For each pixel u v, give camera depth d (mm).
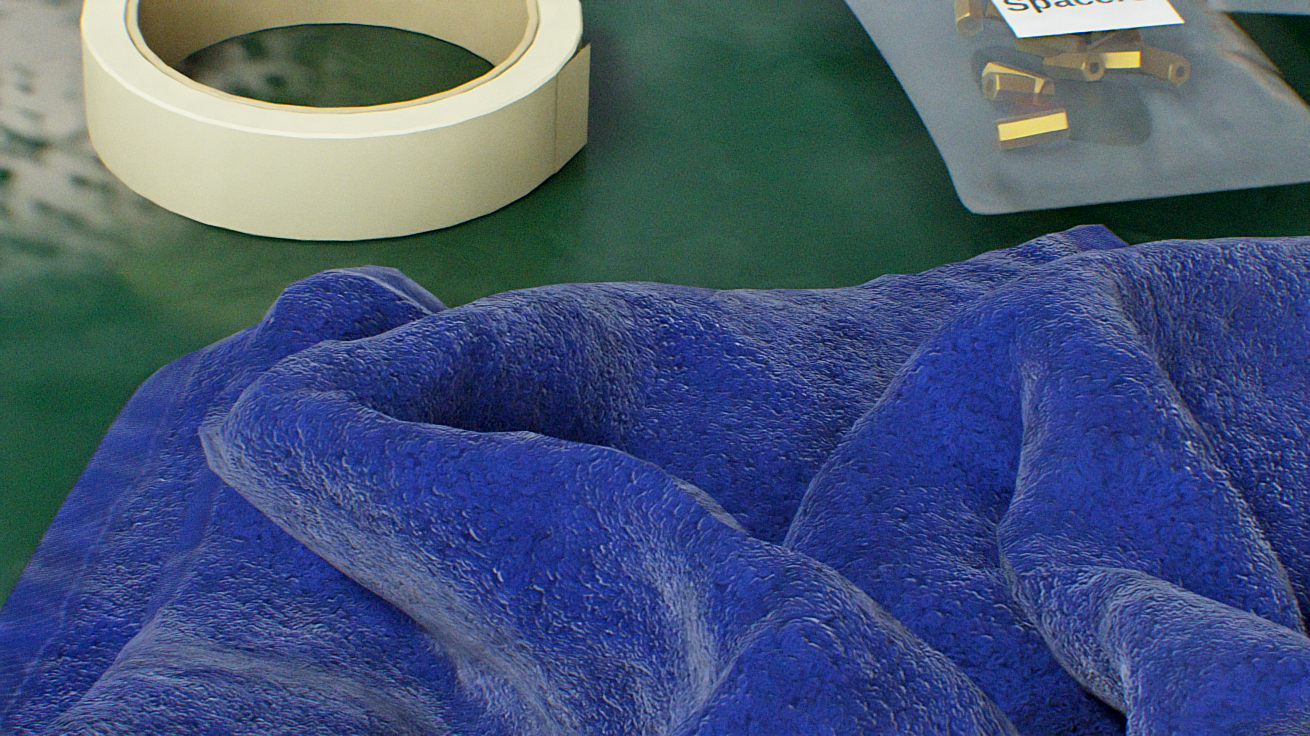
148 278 663
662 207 692
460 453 500
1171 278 588
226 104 671
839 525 544
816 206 695
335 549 530
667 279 670
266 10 743
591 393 571
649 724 499
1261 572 533
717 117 723
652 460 578
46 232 675
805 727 452
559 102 692
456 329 550
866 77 740
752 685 453
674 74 737
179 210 681
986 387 554
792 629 459
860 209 695
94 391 631
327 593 568
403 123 668
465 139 673
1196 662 479
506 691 538
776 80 737
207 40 737
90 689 505
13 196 685
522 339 560
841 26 758
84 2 750
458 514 501
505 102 676
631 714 503
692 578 474
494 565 502
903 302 636
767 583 466
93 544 586
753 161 709
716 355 593
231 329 650
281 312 568
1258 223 697
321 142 663
